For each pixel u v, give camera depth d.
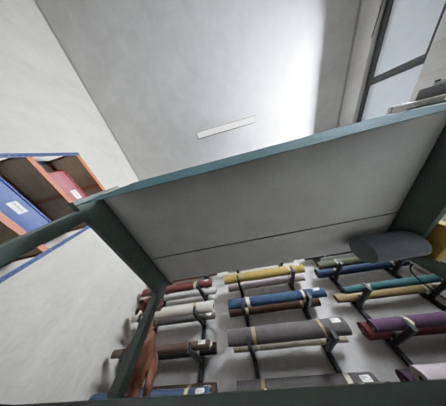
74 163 1.504
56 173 1.243
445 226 0.556
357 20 1.872
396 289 1.599
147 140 2.612
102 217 0.593
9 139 1.242
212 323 1.907
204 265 0.880
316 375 1.209
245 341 1.351
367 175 0.576
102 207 0.604
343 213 0.679
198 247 0.791
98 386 1.450
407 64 1.569
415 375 1.001
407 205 0.638
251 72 2.132
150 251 0.803
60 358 1.230
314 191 0.612
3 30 1.381
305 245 0.797
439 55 1.314
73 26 1.861
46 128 1.543
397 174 0.576
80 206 0.516
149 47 1.975
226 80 2.177
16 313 1.059
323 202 0.643
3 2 1.434
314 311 1.744
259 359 1.485
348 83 2.176
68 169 1.537
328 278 2.063
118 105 2.323
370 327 1.278
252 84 2.207
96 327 1.560
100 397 1.253
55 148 1.583
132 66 2.076
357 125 0.464
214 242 0.772
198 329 1.884
